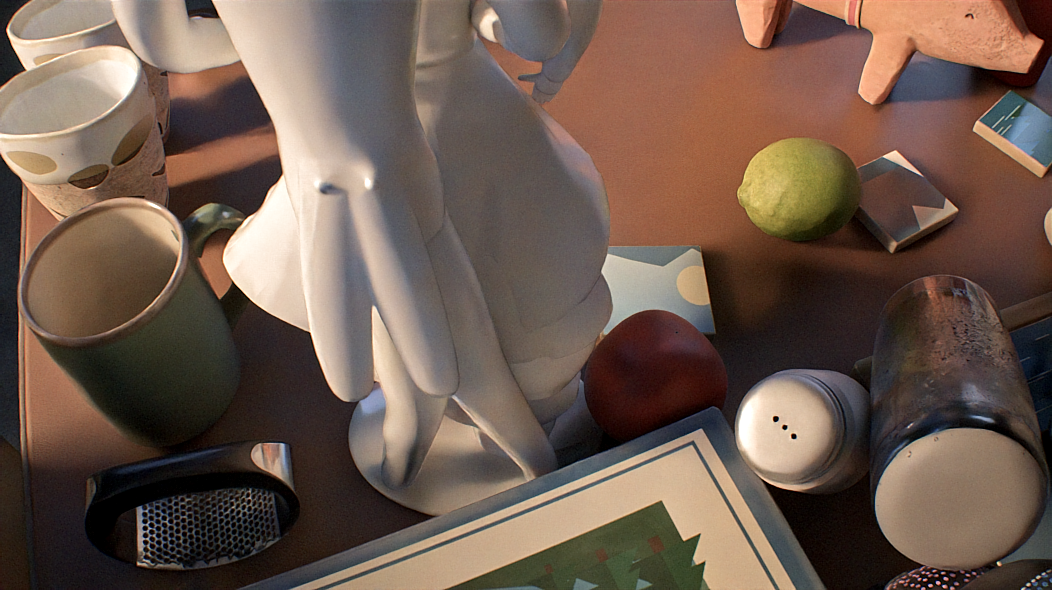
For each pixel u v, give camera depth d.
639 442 0.338
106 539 0.331
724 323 0.433
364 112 0.191
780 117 0.529
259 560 0.356
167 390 0.351
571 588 0.303
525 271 0.278
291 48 0.173
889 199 0.475
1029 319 0.419
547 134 0.256
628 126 0.521
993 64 0.466
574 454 0.375
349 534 0.365
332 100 0.186
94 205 0.353
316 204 0.206
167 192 0.452
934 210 0.471
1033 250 0.466
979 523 0.262
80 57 0.401
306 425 0.397
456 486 0.374
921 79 0.559
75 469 0.379
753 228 0.472
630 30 0.582
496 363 0.278
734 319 0.435
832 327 0.432
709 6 0.602
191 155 0.507
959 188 0.495
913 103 0.542
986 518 0.260
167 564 0.348
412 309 0.234
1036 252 0.465
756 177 0.439
